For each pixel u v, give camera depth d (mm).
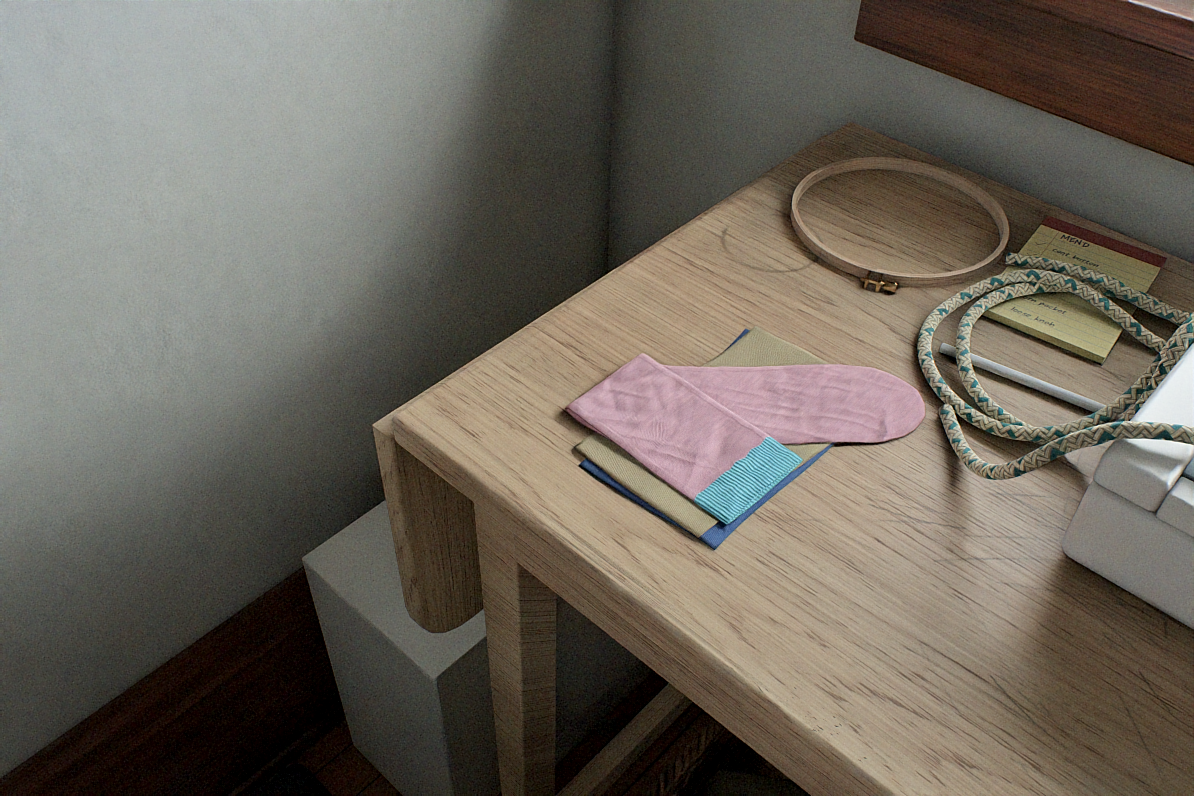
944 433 661
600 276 1343
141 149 796
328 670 1279
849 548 594
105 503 932
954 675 536
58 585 937
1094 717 521
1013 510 616
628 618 579
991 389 691
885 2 882
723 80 1065
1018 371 704
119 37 743
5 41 689
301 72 868
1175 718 521
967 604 568
